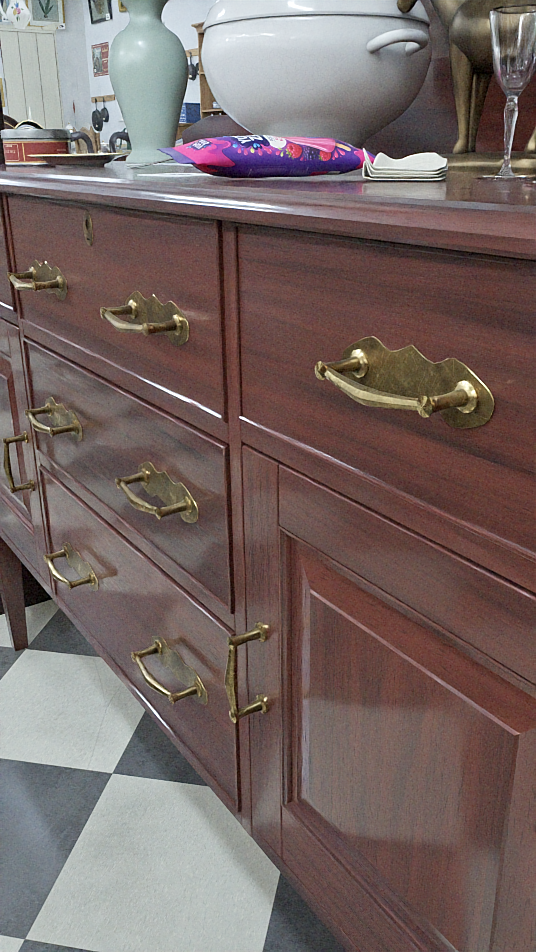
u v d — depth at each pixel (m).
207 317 0.666
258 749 0.764
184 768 1.344
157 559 0.871
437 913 0.580
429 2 1.201
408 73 0.869
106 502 0.962
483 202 0.403
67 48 10.868
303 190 0.523
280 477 0.626
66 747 1.394
